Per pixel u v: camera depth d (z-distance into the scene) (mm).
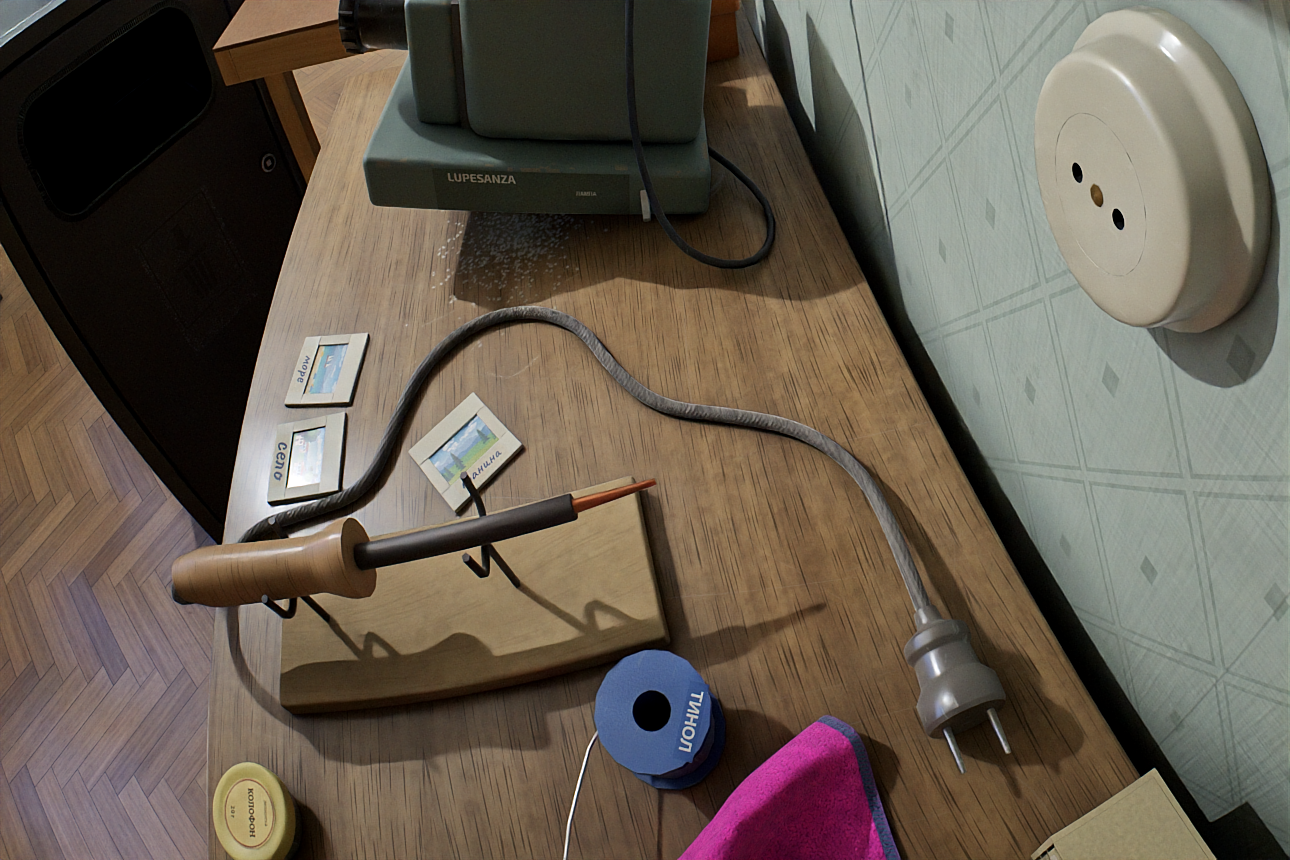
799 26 587
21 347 720
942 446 350
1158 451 217
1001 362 324
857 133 479
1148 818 167
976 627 272
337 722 173
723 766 211
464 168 392
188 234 571
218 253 614
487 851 155
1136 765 261
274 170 706
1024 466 320
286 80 600
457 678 205
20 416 606
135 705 383
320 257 390
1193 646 211
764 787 189
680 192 458
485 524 227
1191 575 208
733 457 334
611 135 443
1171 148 162
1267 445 171
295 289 363
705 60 459
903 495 326
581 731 210
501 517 231
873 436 353
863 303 428
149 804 284
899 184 415
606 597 253
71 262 402
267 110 693
